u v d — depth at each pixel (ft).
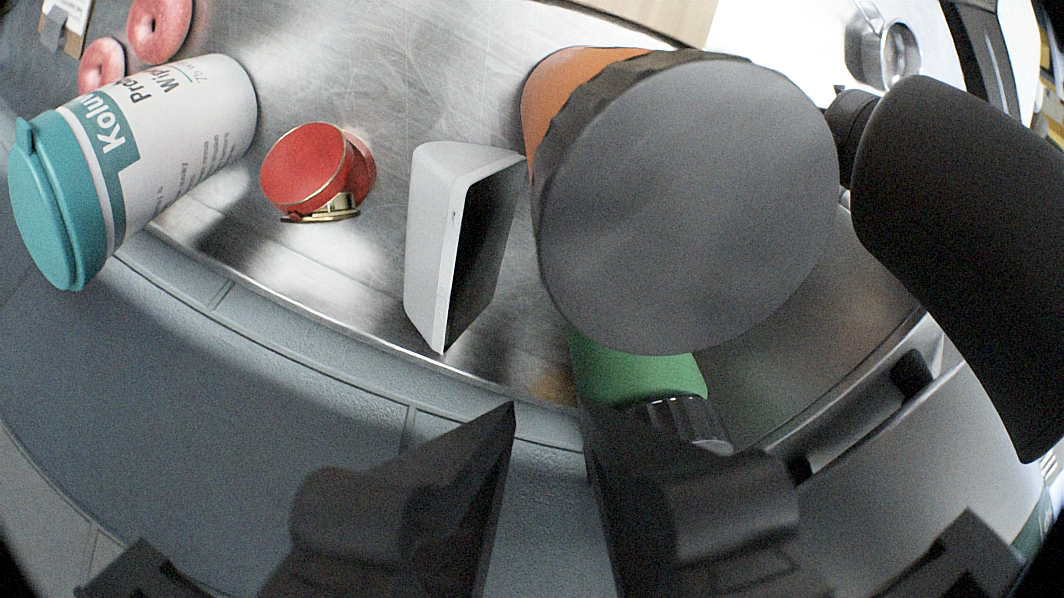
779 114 0.204
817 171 0.230
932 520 0.252
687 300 0.311
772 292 0.311
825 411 0.649
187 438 0.495
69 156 0.201
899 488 0.374
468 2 0.630
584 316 0.317
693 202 0.250
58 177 0.184
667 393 0.622
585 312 0.314
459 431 0.275
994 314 0.165
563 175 0.236
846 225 0.759
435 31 0.666
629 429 0.249
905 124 0.306
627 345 0.345
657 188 0.243
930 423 0.382
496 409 0.332
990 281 0.173
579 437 1.208
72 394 0.307
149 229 0.690
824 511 0.541
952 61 0.490
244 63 0.637
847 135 0.495
